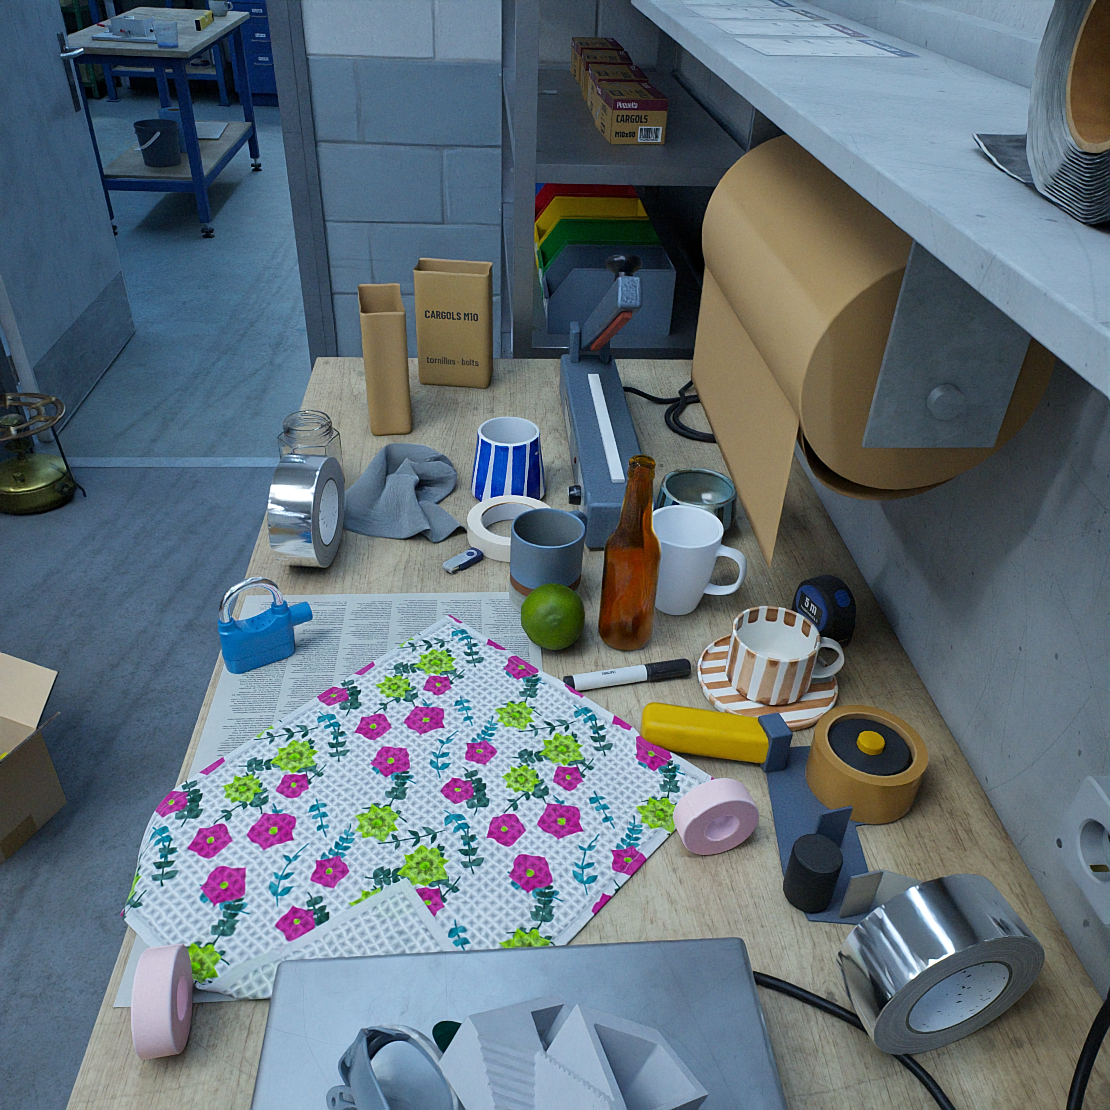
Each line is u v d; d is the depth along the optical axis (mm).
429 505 1231
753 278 835
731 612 1108
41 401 2806
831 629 1040
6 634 2382
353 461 1359
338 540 1176
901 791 840
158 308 4149
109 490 2941
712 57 906
